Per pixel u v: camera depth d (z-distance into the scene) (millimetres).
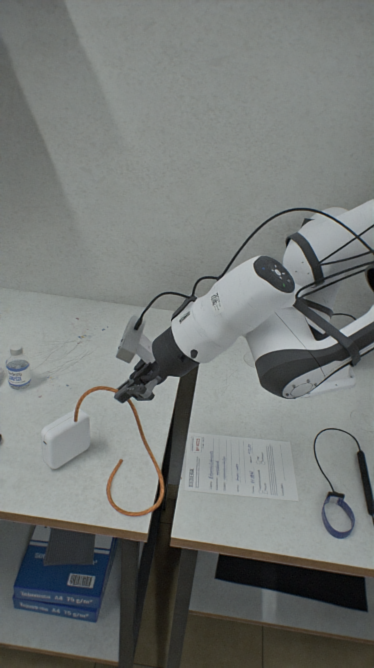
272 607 1434
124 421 1128
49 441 960
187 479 1017
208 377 1268
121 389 916
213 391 1229
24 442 1059
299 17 1073
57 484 984
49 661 1470
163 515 1873
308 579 1503
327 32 1082
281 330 792
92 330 1383
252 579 1486
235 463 1059
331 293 1158
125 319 1436
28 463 1018
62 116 1233
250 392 1237
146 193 1312
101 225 1373
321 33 1084
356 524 968
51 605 1343
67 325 1391
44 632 1336
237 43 1110
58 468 1014
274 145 1214
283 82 1141
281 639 1568
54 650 1305
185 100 1183
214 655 1517
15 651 1484
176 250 1388
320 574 1519
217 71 1143
